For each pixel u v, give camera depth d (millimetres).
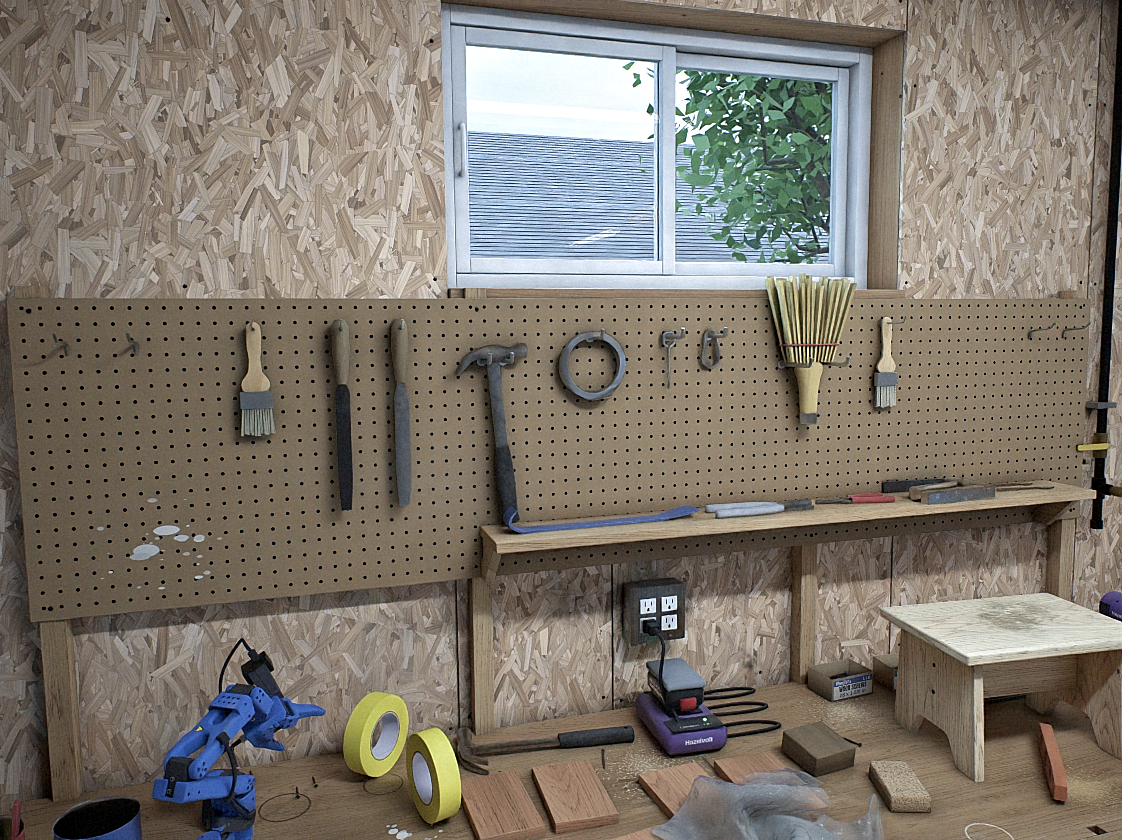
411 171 1497
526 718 1660
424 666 1588
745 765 1438
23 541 1367
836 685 1710
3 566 1362
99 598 1368
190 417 1385
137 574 1382
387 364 1473
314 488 1455
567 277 1717
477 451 1535
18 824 1064
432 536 1525
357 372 1458
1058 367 1928
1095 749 1512
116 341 1342
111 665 1424
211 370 1388
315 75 1435
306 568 1463
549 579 1648
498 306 1522
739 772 1415
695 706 1538
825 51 1847
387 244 1497
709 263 1849
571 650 1675
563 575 1656
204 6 1375
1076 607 1596
